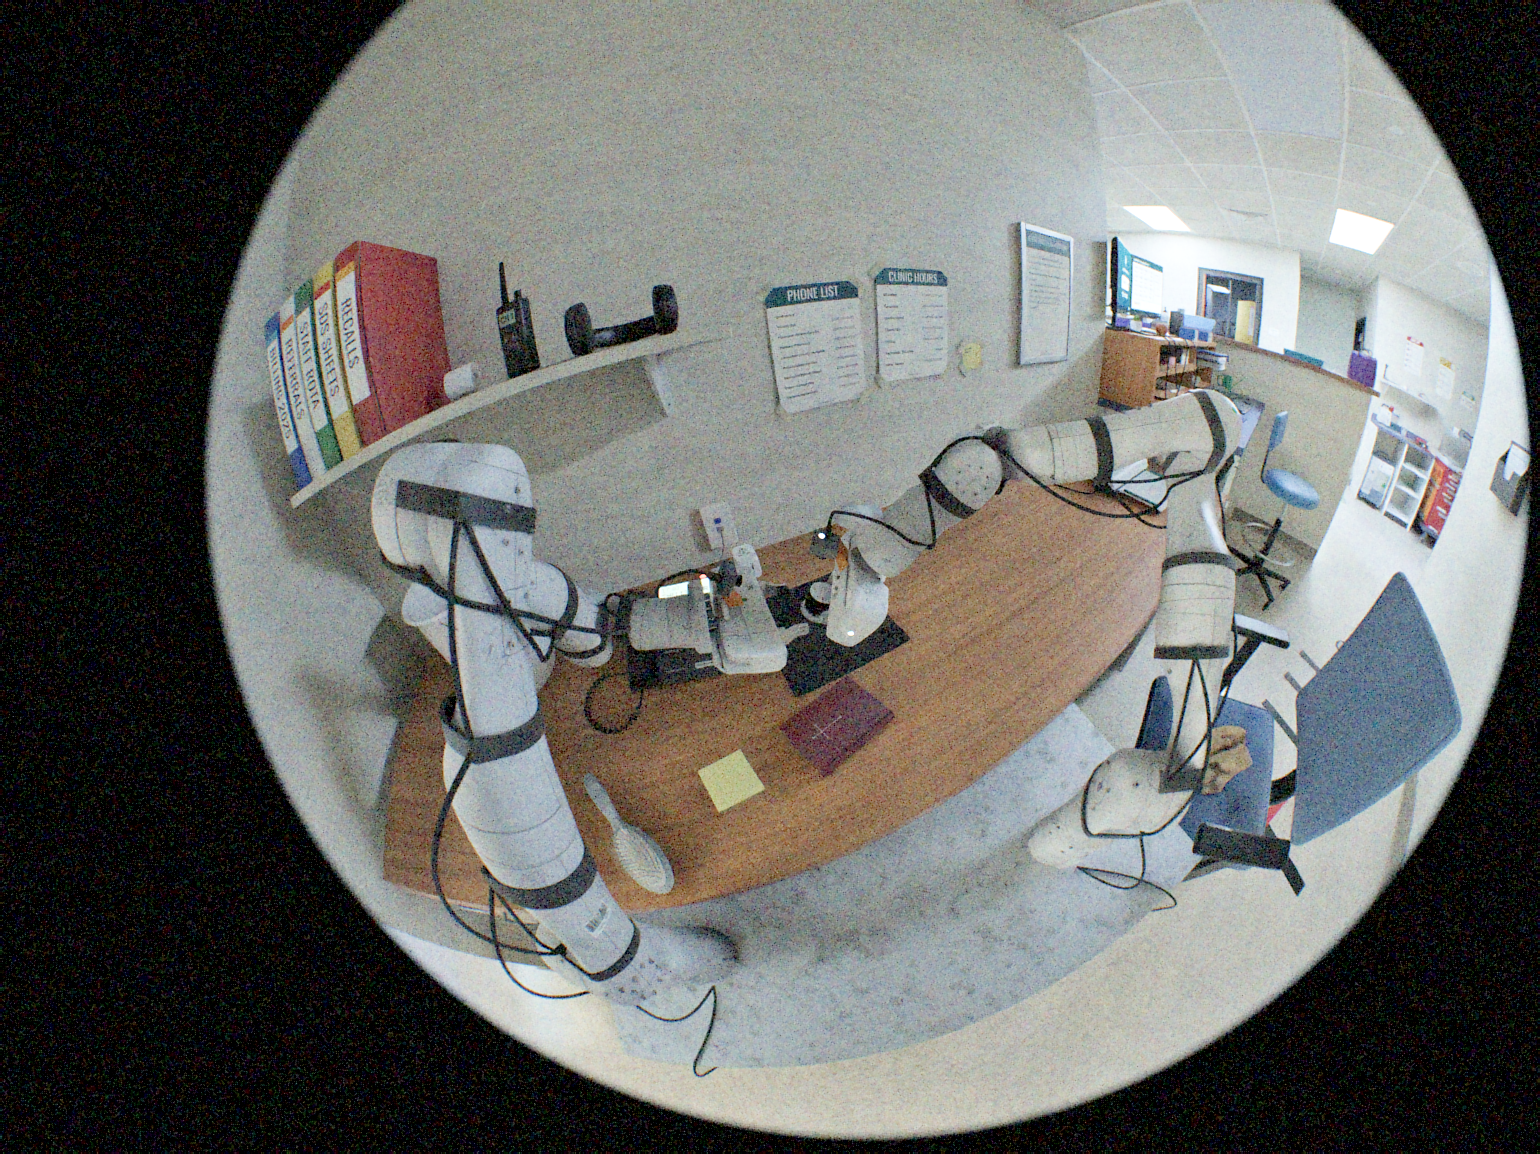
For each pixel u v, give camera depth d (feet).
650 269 1.829
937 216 2.592
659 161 1.540
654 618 1.302
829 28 1.455
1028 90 2.359
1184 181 5.544
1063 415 4.425
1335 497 3.567
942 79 2.015
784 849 0.988
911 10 1.536
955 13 1.652
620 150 1.376
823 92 1.751
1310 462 4.113
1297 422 4.283
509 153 0.961
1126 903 0.667
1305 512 4.331
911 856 1.218
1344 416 3.145
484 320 1.349
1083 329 4.052
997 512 3.220
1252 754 1.254
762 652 1.320
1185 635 0.836
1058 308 3.611
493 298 1.336
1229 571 0.831
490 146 0.845
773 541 3.007
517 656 0.453
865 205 2.302
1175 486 1.104
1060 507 3.202
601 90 1.074
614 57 0.966
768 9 1.192
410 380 0.882
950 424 3.485
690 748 1.399
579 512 2.117
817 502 3.080
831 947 0.753
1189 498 1.112
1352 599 2.829
